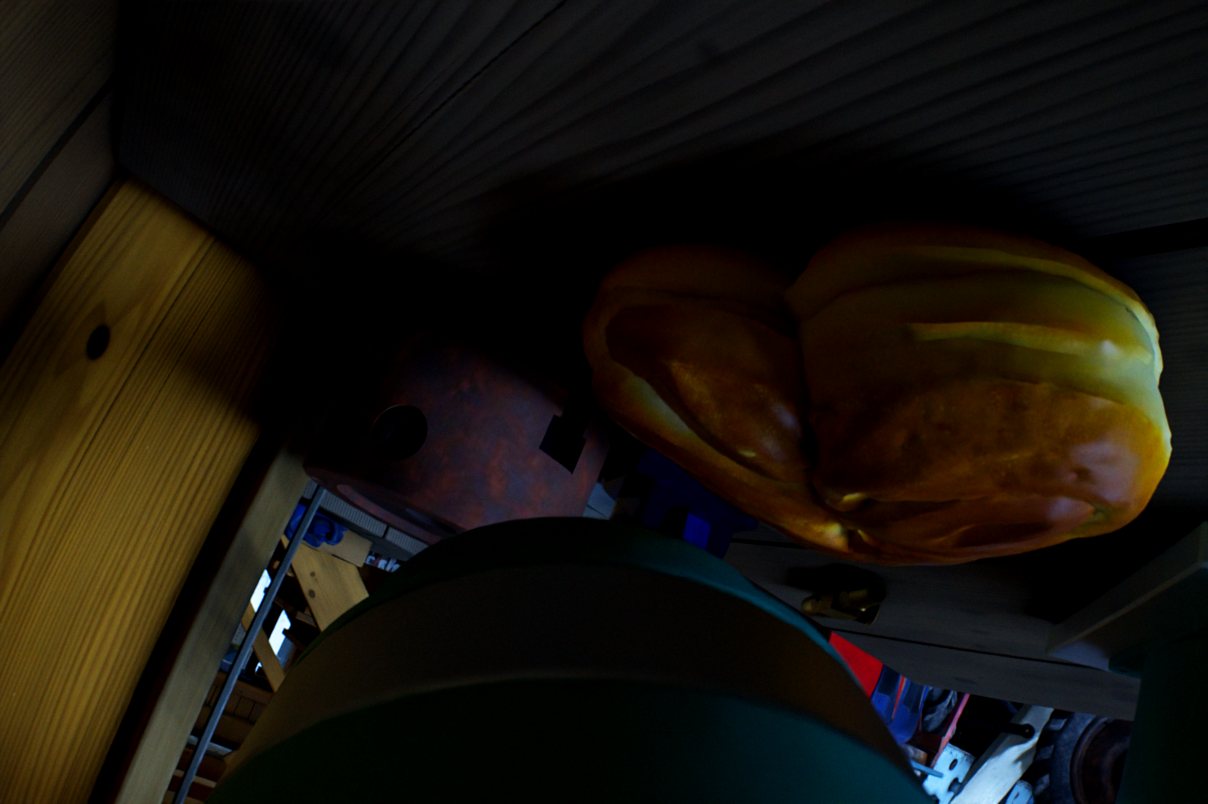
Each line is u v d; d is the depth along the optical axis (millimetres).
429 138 182
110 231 306
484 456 219
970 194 129
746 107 134
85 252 299
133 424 312
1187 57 83
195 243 333
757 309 161
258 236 281
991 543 151
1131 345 111
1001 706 4278
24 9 121
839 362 139
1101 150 106
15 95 146
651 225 182
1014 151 115
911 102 117
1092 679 406
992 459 124
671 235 182
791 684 53
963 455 126
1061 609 313
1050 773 2910
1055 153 111
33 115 166
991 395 118
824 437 148
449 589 65
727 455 169
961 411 122
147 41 179
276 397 357
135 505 311
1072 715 2982
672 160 157
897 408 129
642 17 123
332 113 185
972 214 134
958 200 132
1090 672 393
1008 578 304
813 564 401
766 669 54
